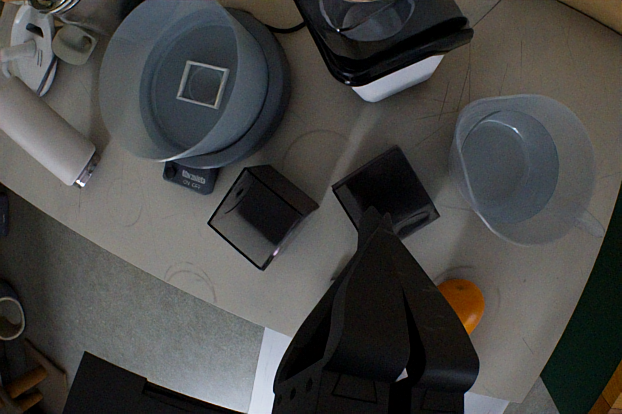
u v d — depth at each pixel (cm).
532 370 40.7
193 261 49.4
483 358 42.2
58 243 159.4
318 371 8.4
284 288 46.9
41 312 171.8
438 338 9.3
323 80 42.8
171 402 6.8
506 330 41.1
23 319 175.6
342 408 7.7
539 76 36.9
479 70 38.6
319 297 46.0
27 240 166.7
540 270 39.4
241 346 140.8
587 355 45.3
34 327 176.5
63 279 161.9
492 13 37.2
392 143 41.9
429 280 11.7
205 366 146.4
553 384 51.5
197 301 142.6
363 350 8.2
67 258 158.9
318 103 43.2
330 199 44.2
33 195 56.5
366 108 42.1
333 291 13.1
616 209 50.7
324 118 43.3
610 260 48.6
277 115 41.6
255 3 43.3
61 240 158.5
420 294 10.8
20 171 57.0
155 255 50.8
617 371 35.0
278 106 40.7
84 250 154.9
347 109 42.6
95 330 160.6
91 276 155.8
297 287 46.5
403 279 11.2
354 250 44.3
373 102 41.8
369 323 8.8
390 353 8.3
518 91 37.8
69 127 44.9
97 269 154.1
